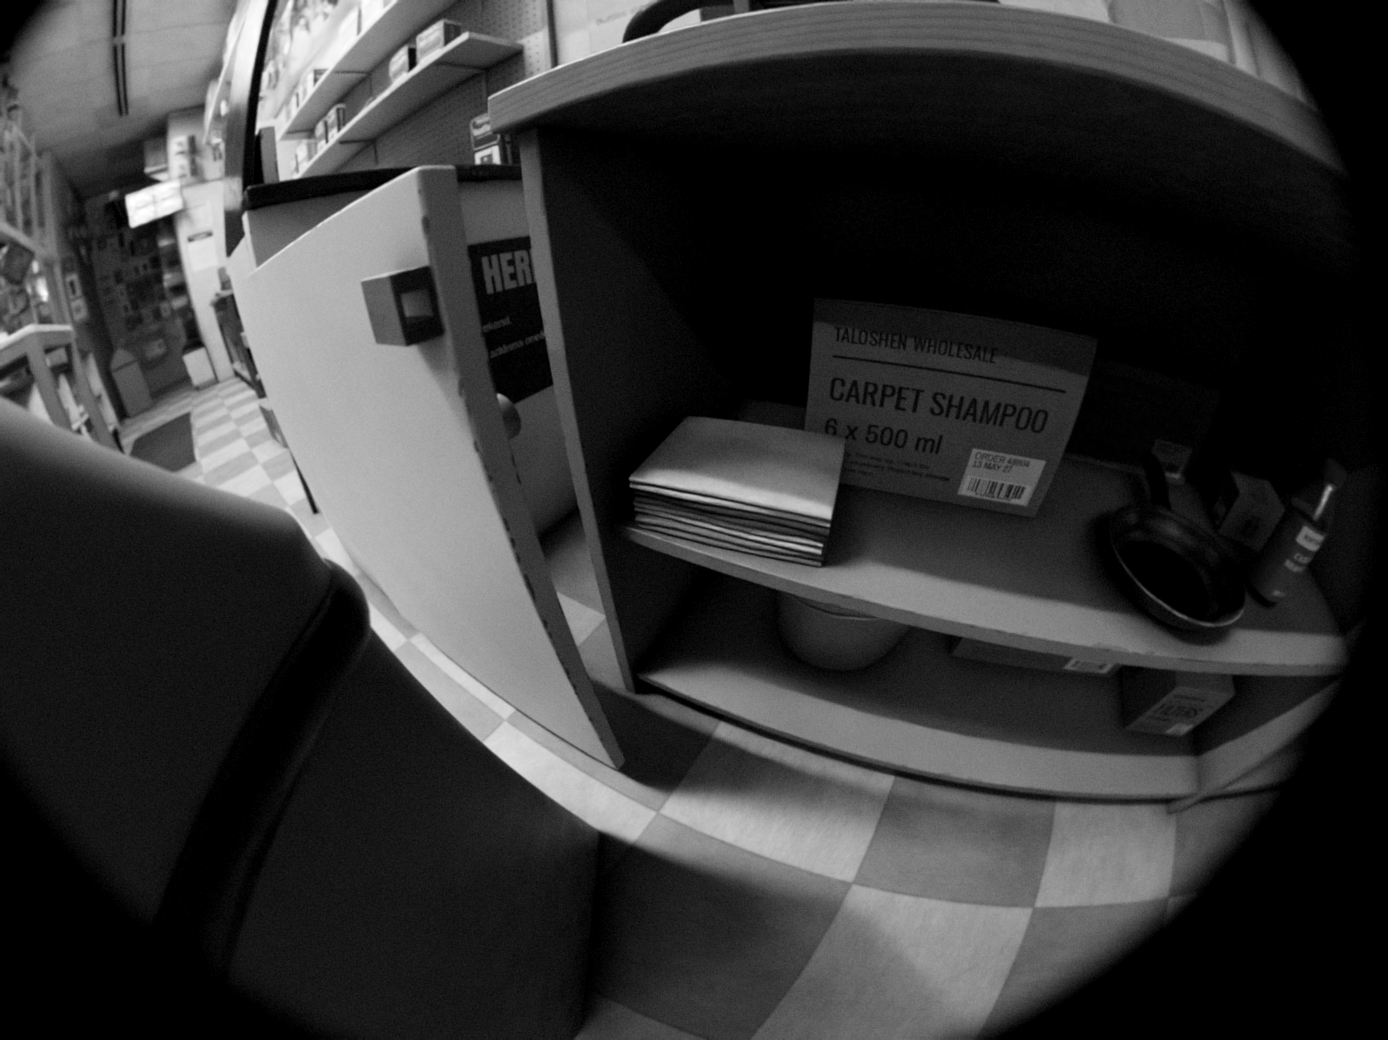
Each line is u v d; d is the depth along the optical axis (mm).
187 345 3953
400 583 502
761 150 420
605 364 401
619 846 385
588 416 395
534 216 305
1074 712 350
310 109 1168
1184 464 320
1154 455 342
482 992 68
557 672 303
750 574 383
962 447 388
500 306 809
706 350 579
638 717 595
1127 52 57
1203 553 207
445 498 247
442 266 157
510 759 518
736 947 223
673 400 527
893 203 600
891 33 121
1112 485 379
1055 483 413
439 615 451
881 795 401
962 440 385
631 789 473
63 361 1002
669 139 358
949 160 354
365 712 118
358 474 358
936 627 294
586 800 456
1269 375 223
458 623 410
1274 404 211
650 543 440
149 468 66
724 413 680
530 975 113
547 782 484
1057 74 92
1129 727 268
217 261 2926
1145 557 257
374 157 1226
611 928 262
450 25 714
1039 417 329
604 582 491
